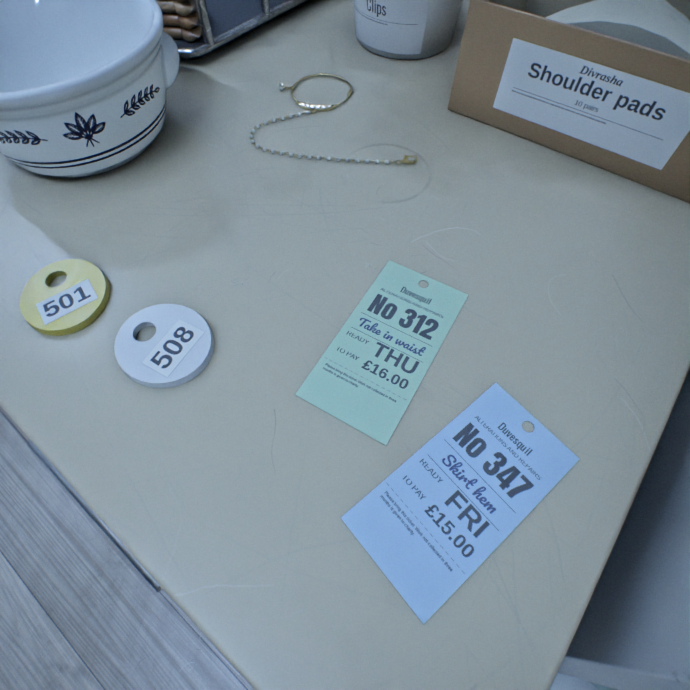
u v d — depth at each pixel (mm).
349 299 245
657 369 221
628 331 233
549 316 238
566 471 194
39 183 300
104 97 253
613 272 254
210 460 199
